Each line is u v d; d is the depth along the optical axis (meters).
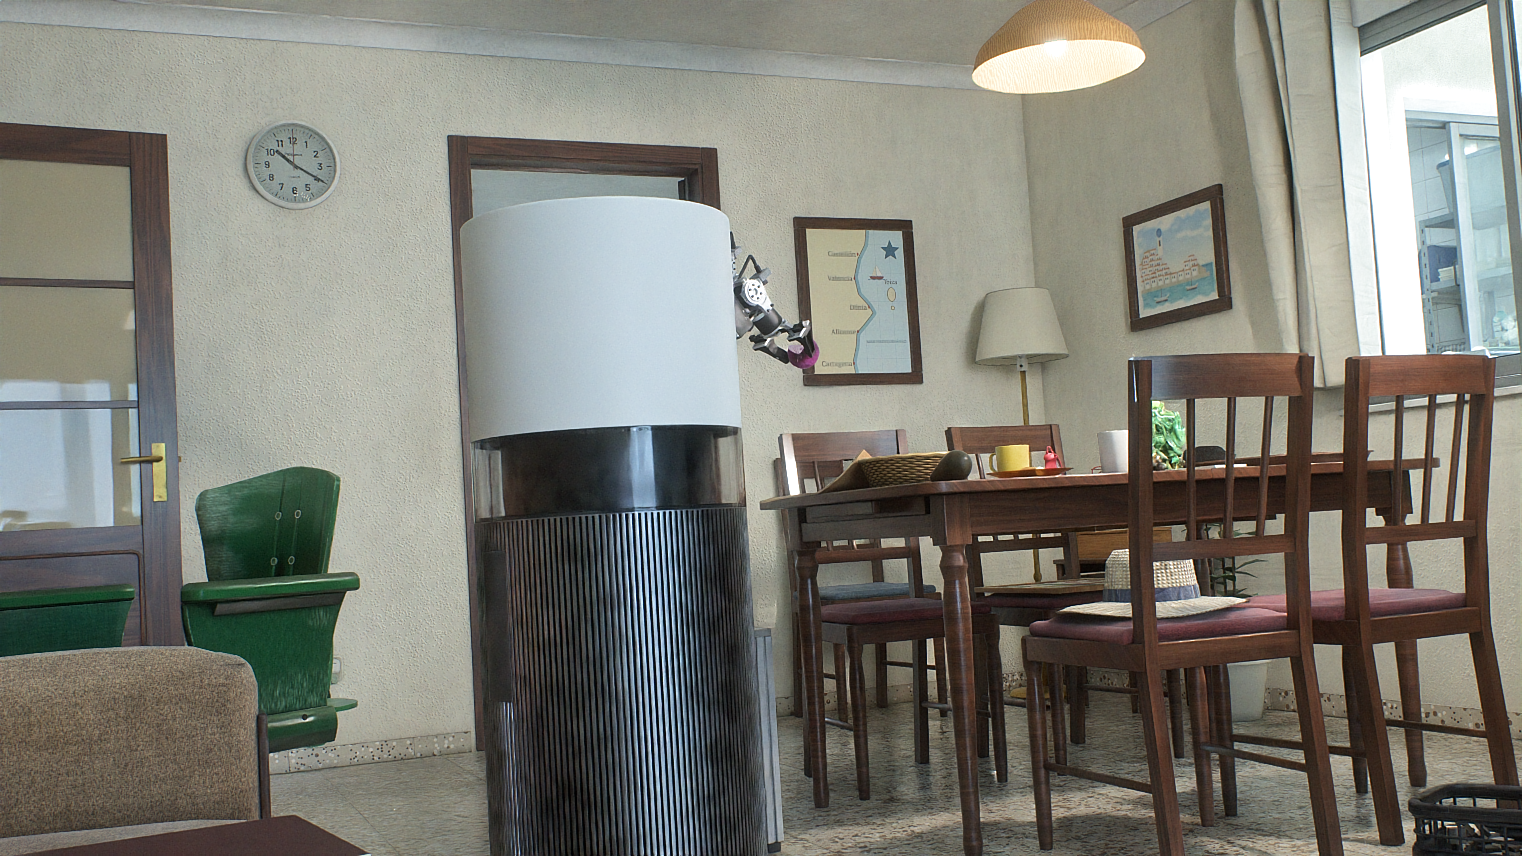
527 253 1.232
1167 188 5.342
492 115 5.299
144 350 4.639
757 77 5.719
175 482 4.649
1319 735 2.806
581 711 1.199
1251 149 4.650
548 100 5.385
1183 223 5.246
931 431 5.883
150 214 4.683
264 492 2.322
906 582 5.783
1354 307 4.385
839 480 3.505
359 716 4.948
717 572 1.249
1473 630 3.095
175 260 4.846
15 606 2.144
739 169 5.656
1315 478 3.420
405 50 5.198
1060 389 5.987
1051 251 6.016
